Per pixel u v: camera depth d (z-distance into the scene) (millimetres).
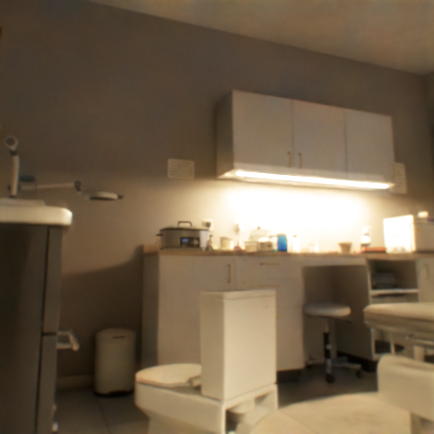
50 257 534
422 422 1599
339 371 3115
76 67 2991
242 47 3541
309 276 3424
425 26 3439
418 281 3296
